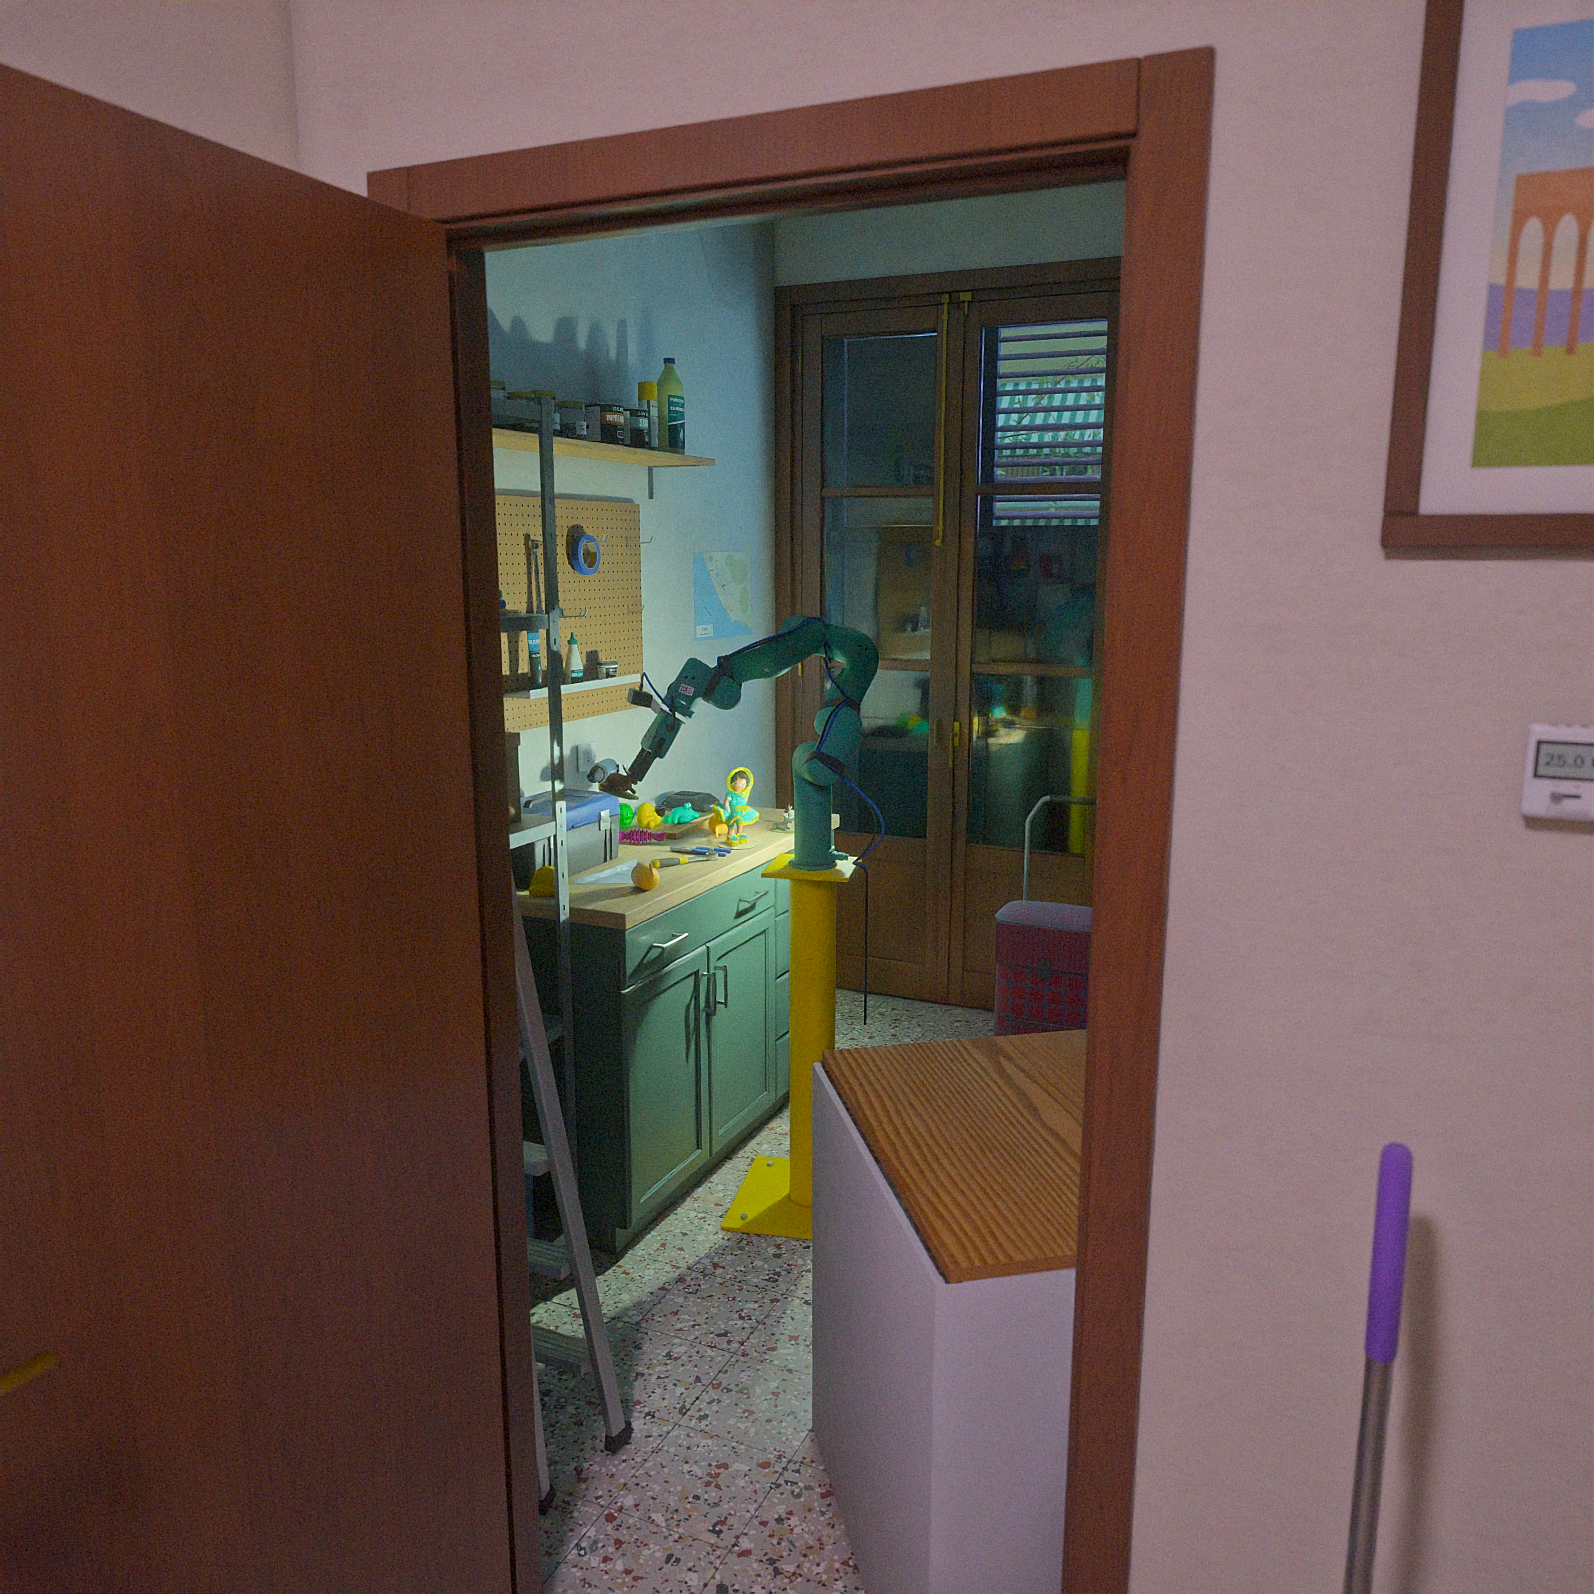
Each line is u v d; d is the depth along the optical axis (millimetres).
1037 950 3681
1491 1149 1260
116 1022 1192
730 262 4367
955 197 1377
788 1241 3223
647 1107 3162
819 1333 2428
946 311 4441
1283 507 1237
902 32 1306
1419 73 1117
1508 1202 1262
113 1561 1234
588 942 3016
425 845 1586
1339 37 1151
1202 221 1212
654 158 1426
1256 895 1310
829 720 3090
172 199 1183
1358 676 1236
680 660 4274
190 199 1201
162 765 1218
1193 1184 1389
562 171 1475
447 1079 1661
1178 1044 1370
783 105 1369
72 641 1122
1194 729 1307
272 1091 1380
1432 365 1156
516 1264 1938
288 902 1381
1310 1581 1413
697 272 4173
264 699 1329
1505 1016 1234
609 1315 2908
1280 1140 1343
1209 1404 1425
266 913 1353
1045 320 4329
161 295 1179
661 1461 2441
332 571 1405
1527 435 1136
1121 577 1298
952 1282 1671
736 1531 2267
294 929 1392
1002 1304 1693
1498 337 1132
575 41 1455
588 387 3672
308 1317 1456
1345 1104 1310
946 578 4601
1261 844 1299
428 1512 1692
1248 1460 1418
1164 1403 1447
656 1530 2268
